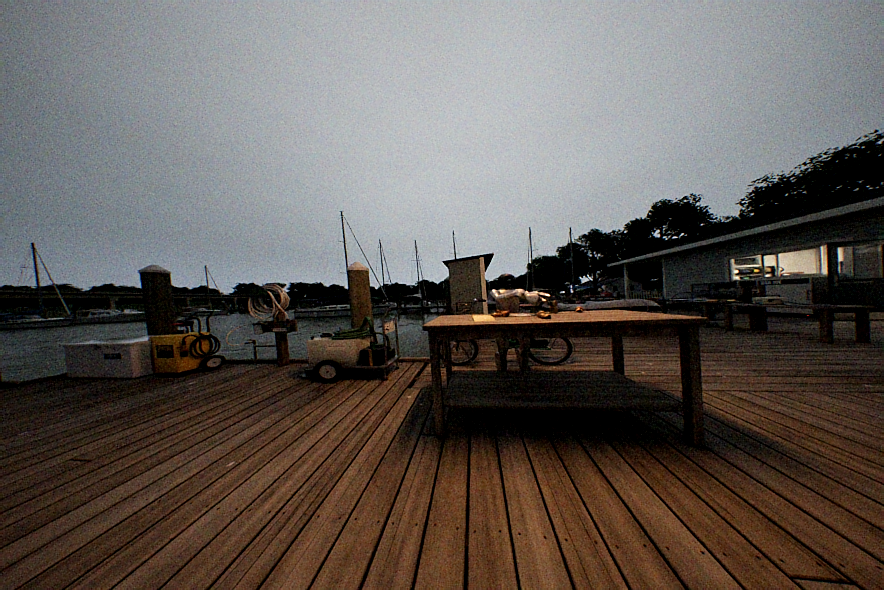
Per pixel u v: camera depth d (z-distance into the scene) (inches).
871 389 57.05
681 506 28.73
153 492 34.61
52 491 35.72
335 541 26.60
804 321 160.85
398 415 54.53
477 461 38.12
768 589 20.56
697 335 38.61
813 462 34.78
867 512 26.98
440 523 27.89
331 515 29.58
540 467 36.18
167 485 35.87
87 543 27.50
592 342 124.02
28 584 23.45
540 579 21.98
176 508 31.86
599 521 27.31
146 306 122.94
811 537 24.58
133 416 60.15
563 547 24.66
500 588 21.44
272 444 45.33
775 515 27.08
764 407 51.20
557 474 34.63
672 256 316.74
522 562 23.45
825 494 29.49
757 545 24.07
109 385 86.83
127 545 26.93
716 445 39.46
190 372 99.77
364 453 41.40
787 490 30.29
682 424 45.96
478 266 165.89
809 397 54.66
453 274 168.52
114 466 40.90
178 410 62.58
